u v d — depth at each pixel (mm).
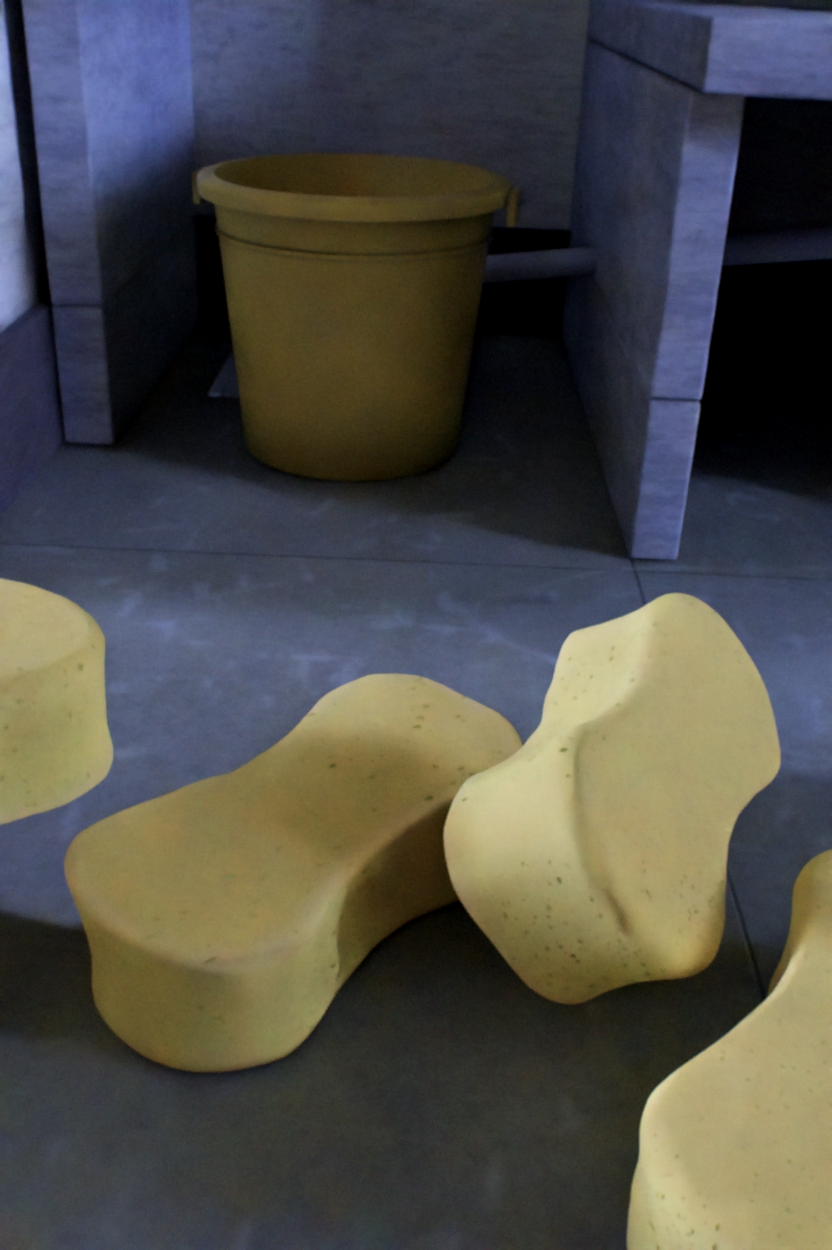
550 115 1083
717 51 568
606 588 697
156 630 635
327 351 771
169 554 716
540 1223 341
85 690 407
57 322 827
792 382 1066
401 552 729
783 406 1005
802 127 1080
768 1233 279
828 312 1148
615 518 786
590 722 398
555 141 1093
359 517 773
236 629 639
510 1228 339
